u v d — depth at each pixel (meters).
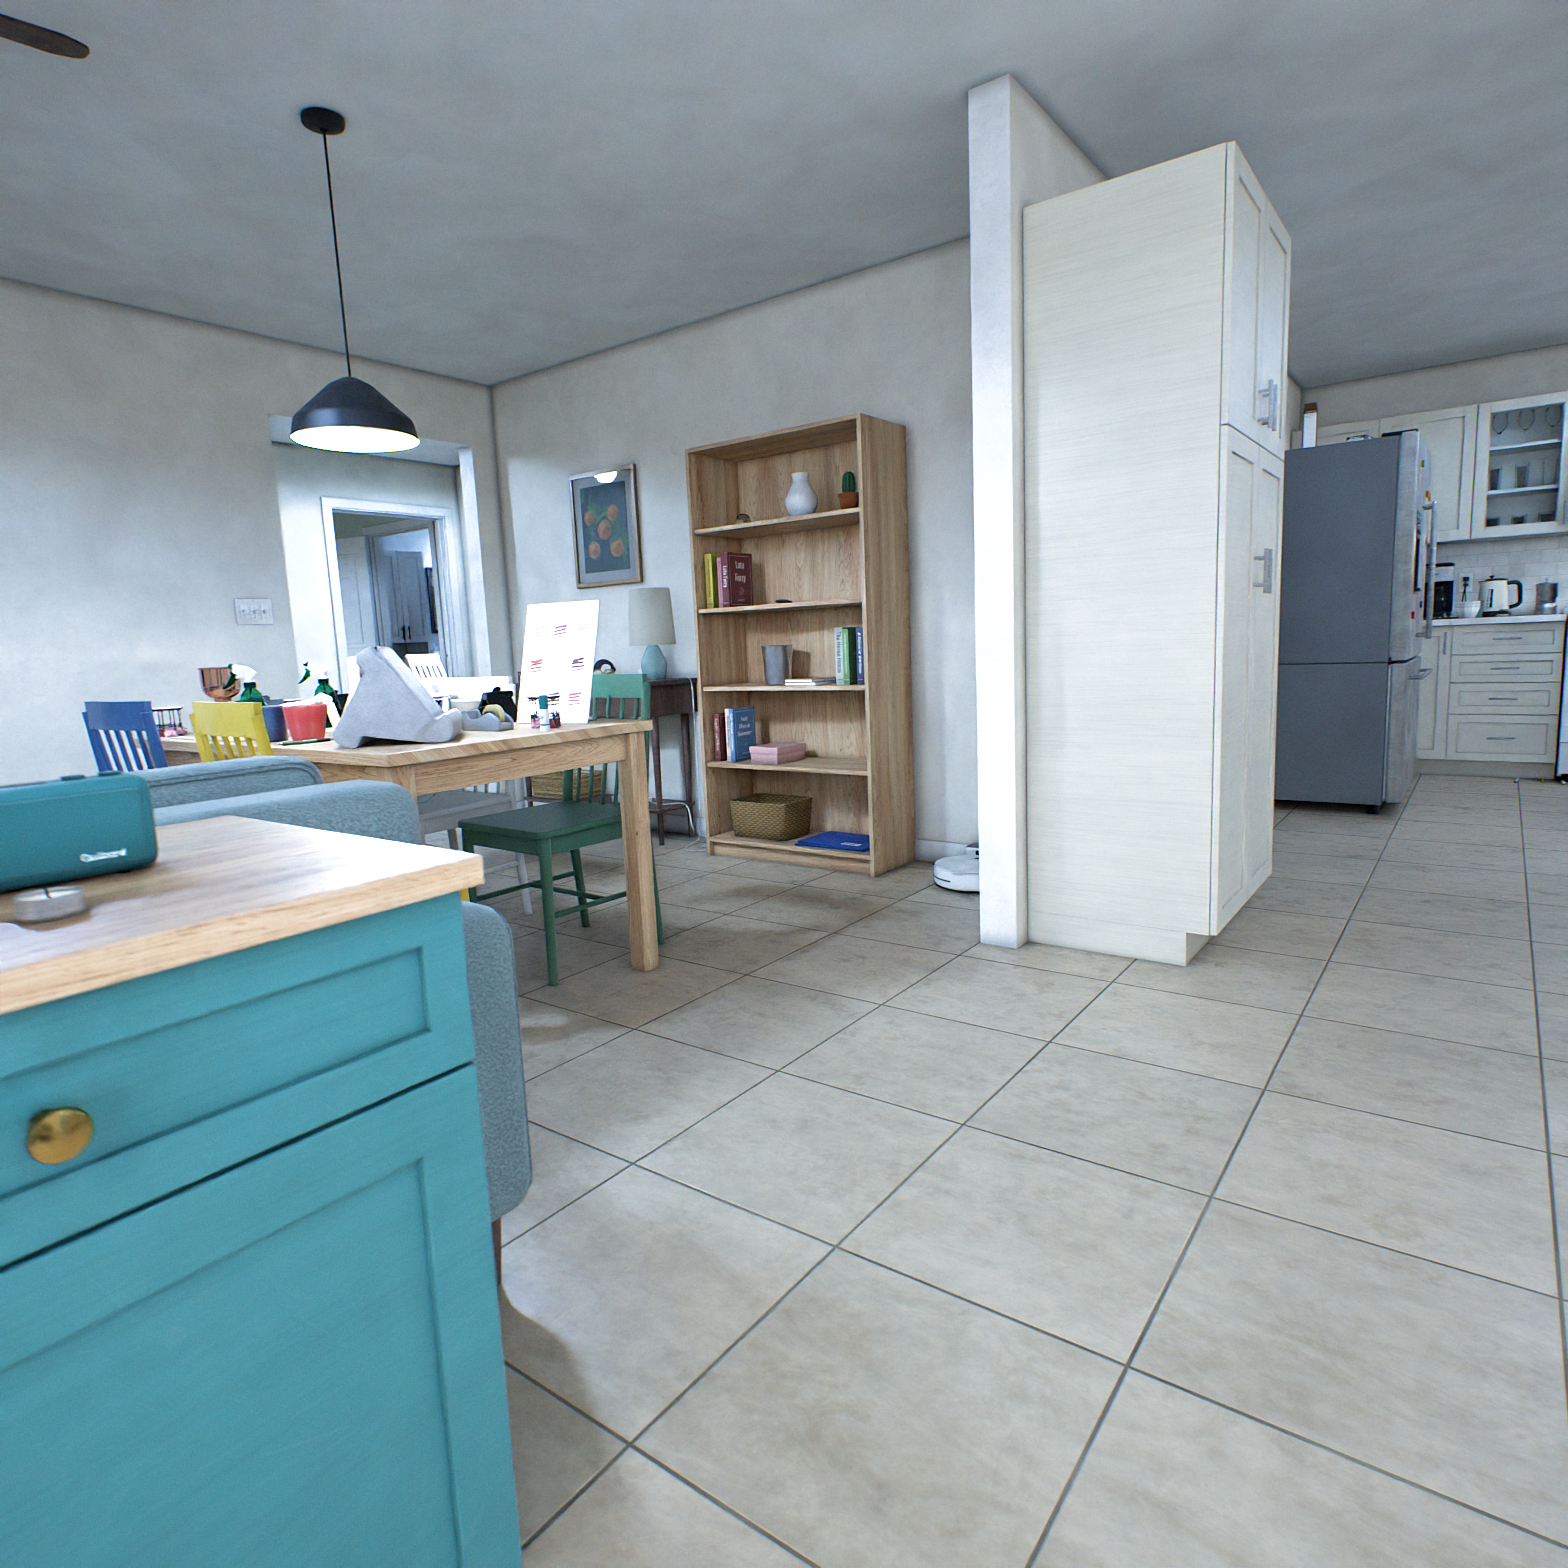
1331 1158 1.719
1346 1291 1.380
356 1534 0.746
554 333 4.513
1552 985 2.460
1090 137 2.930
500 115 2.668
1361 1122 1.836
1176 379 2.510
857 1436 1.166
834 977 2.744
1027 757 2.902
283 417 4.499
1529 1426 1.141
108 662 3.959
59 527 3.803
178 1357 0.635
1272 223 2.755
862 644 3.827
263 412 4.399
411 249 3.517
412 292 3.931
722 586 4.208
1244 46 2.504
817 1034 2.354
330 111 2.606
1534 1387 1.197
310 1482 0.713
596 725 2.678
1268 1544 1.009
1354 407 6.131
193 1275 0.640
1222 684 2.551
